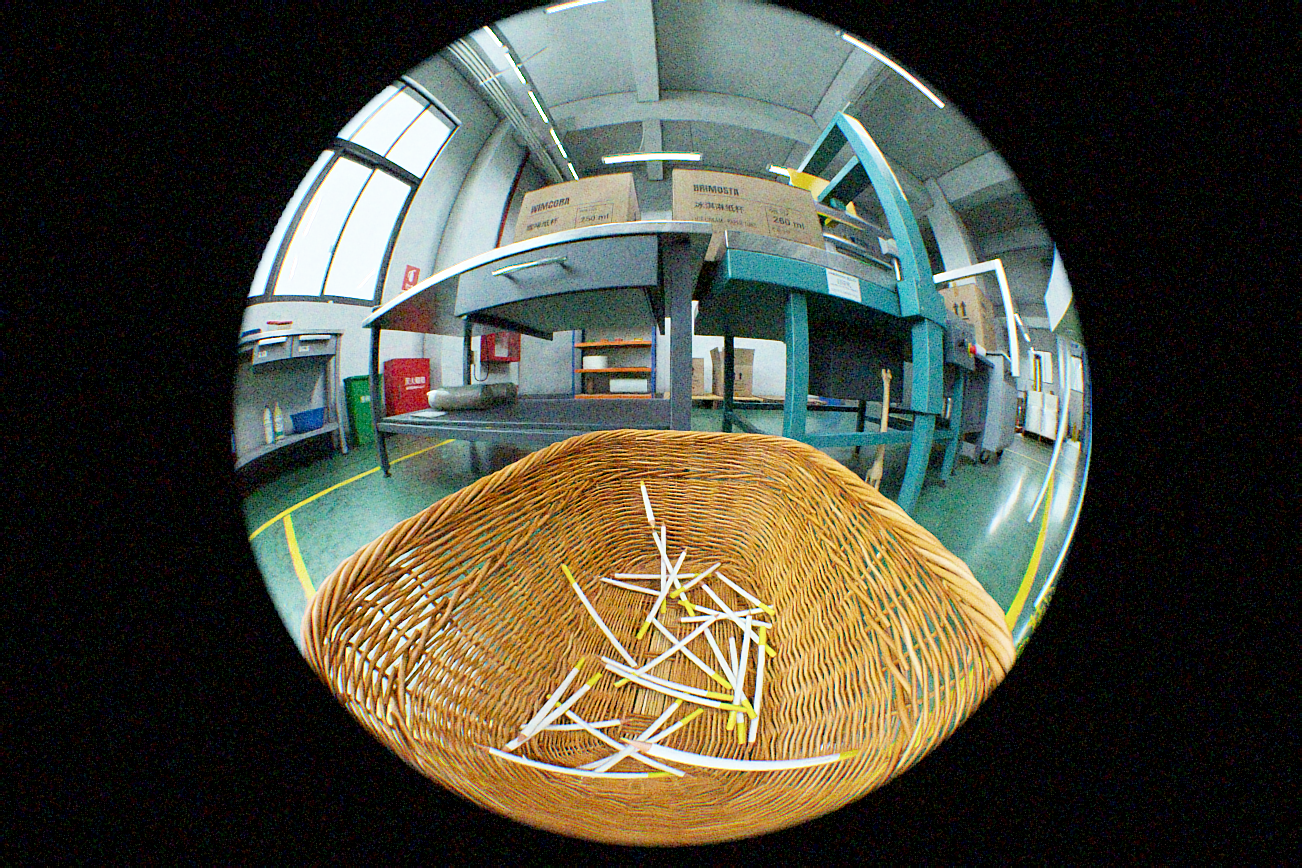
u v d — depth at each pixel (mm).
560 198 595
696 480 451
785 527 324
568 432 518
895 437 486
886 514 143
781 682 138
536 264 369
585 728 90
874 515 158
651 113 1405
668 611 301
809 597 195
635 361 3620
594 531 367
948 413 659
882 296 402
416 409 1493
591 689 157
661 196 3123
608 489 429
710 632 254
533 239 394
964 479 489
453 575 128
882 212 2594
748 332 981
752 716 104
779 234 547
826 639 133
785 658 161
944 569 62
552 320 700
